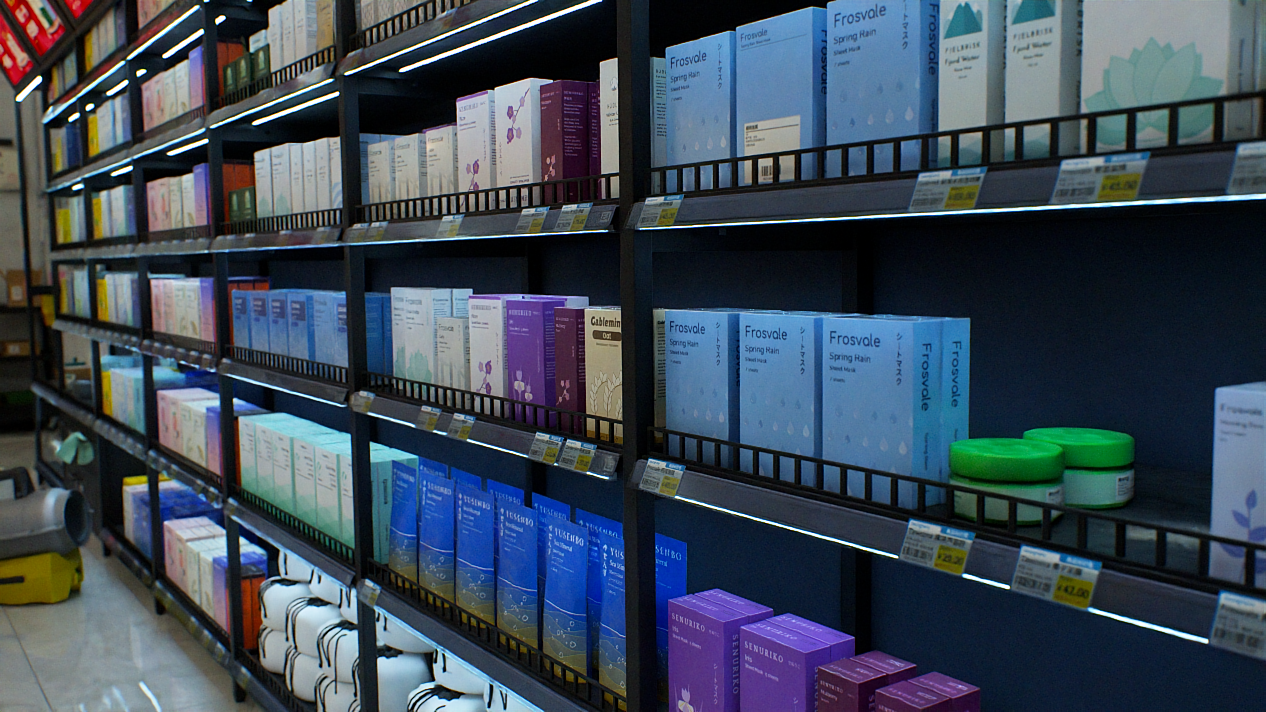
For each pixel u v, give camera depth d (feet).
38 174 25.958
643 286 4.289
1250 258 3.667
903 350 3.315
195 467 10.165
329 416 10.898
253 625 9.584
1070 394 4.241
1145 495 3.491
